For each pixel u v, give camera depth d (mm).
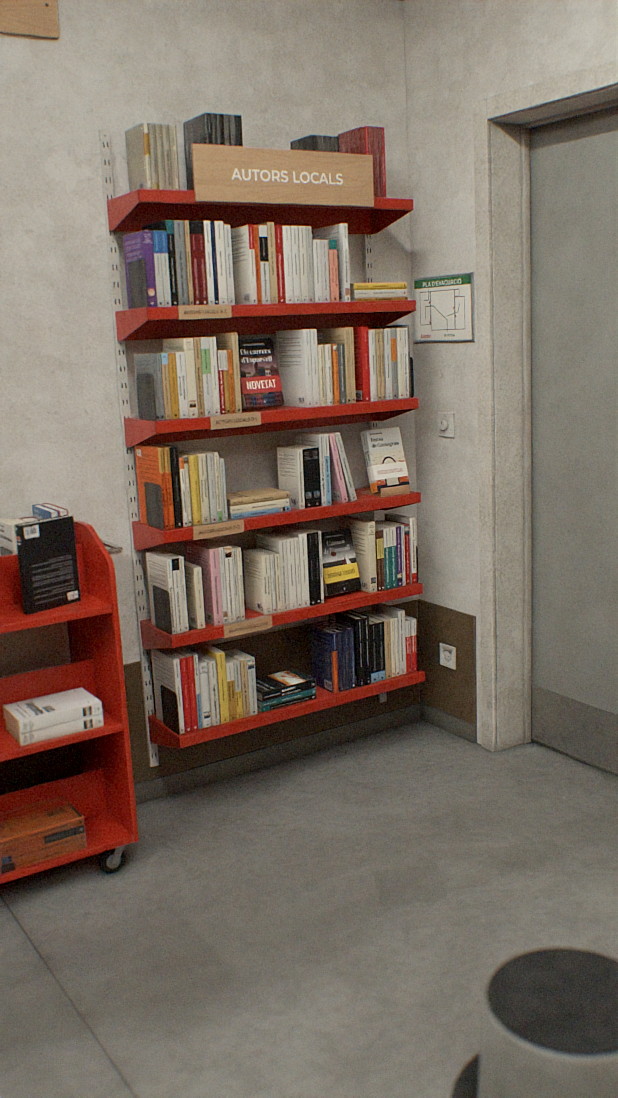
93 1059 2143
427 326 3595
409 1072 2064
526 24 3011
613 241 3057
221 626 3129
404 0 3448
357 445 3623
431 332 3582
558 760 3527
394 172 3536
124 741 2830
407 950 2482
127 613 3239
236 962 2465
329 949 2501
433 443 3677
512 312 3357
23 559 2663
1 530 2911
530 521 3527
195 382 2983
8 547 2875
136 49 2981
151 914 2691
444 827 3092
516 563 3537
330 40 3323
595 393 3207
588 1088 1499
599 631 3341
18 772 3107
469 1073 1769
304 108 3310
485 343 3349
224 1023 2243
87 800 3007
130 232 3057
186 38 3058
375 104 3453
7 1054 2167
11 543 2843
